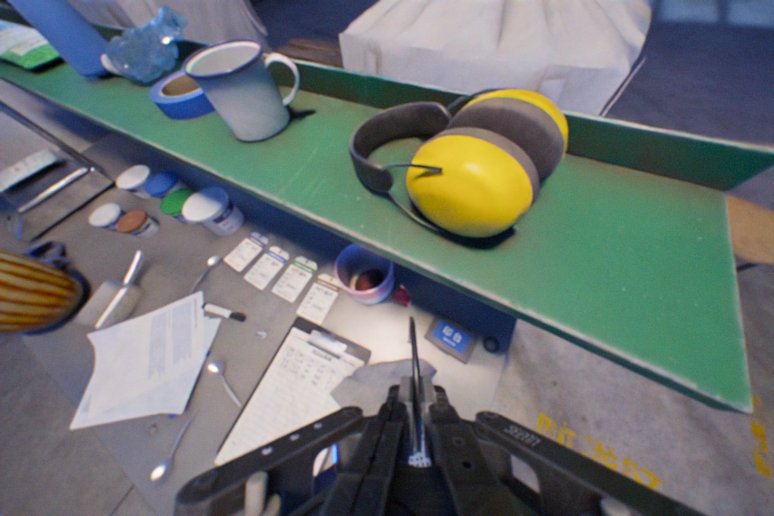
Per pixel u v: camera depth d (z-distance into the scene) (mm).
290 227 759
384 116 252
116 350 605
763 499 937
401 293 547
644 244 188
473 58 636
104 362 592
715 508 936
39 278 583
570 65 563
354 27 782
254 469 64
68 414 1311
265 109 276
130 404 541
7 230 869
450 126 201
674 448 1032
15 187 823
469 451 62
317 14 4192
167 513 443
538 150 166
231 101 255
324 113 321
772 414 1059
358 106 323
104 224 764
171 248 759
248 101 260
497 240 201
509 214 147
